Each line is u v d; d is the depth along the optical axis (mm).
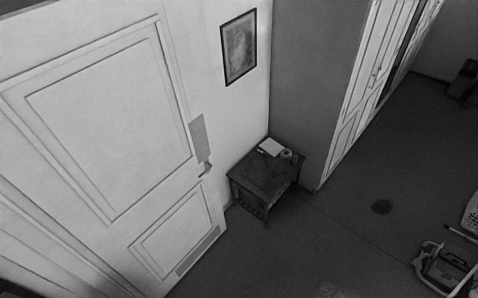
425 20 2941
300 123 2242
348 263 2285
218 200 2117
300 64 1885
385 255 2317
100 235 1296
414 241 2387
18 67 750
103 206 1226
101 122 1017
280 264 2299
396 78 3251
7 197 926
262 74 2049
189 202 1779
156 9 986
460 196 2663
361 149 3105
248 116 2179
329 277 2218
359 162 2983
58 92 853
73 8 786
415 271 2224
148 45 1021
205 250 2375
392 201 2653
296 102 2129
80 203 1121
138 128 1167
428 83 3873
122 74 993
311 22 1646
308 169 2547
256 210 2493
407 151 3061
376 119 3421
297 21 1702
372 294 2125
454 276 1999
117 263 1497
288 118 2301
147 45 1017
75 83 880
